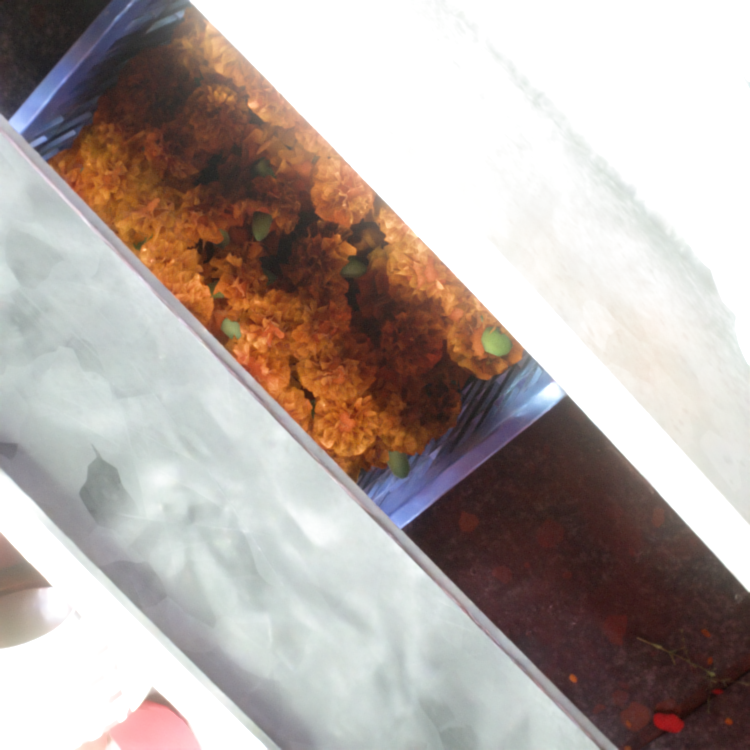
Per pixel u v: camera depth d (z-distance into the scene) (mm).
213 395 331
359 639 315
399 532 353
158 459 306
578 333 256
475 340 1066
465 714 324
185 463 311
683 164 134
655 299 293
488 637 347
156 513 295
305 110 250
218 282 1048
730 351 306
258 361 1061
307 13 261
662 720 1363
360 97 254
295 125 1045
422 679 321
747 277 127
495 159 279
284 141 1064
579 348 254
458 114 280
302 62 249
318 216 1083
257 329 1055
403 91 268
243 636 291
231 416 331
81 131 1179
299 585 312
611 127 319
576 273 272
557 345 253
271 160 1066
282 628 300
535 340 254
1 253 310
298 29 254
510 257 256
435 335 1048
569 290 265
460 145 271
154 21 1083
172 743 388
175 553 292
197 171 1065
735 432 280
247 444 329
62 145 1217
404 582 338
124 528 286
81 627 341
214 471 316
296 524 324
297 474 335
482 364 1077
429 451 1152
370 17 280
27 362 295
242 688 282
